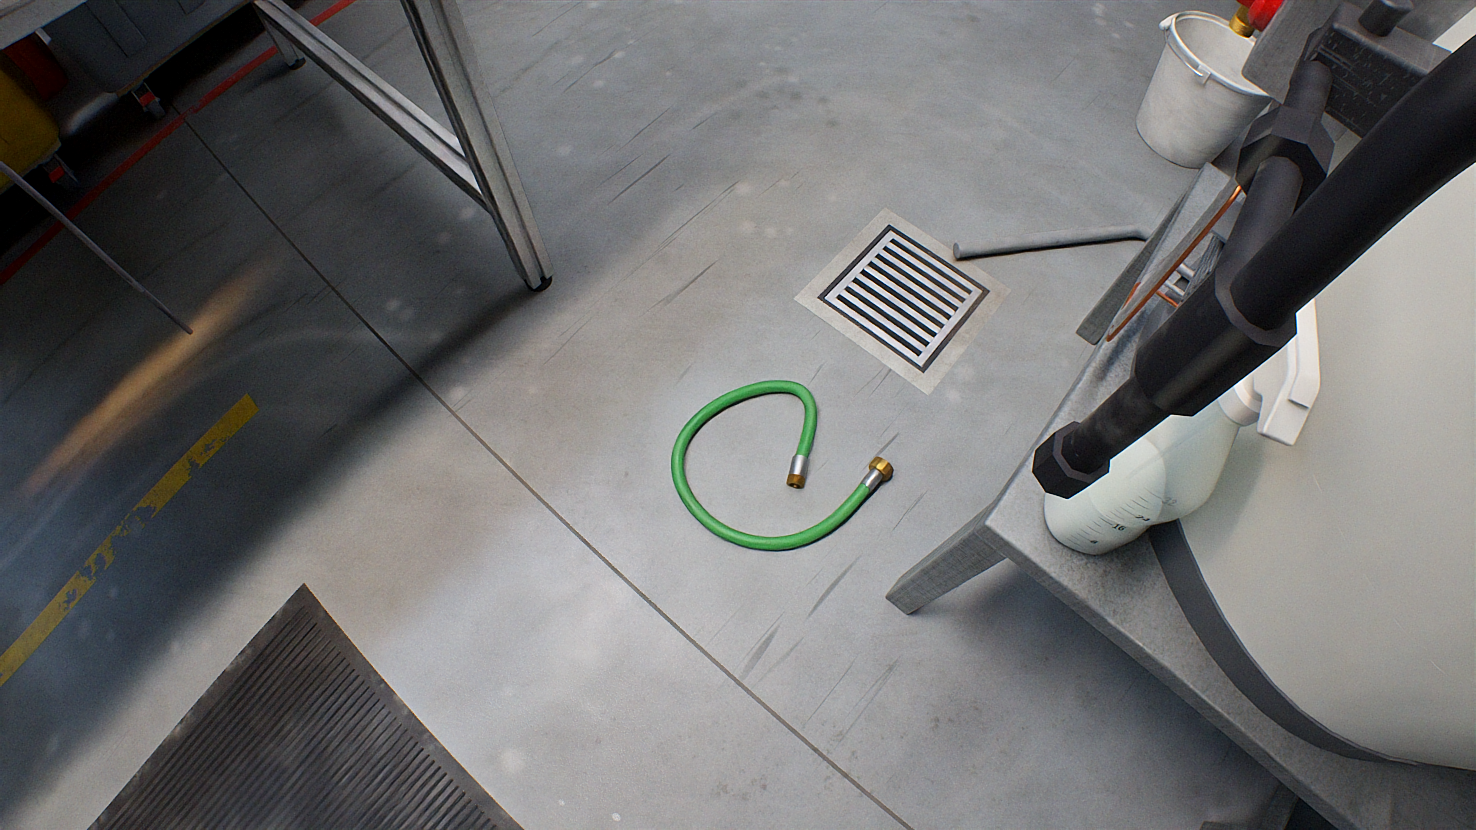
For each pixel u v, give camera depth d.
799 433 1.026
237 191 1.288
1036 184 1.238
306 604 0.921
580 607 0.923
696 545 0.957
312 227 1.229
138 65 1.275
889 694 0.866
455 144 1.001
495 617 0.917
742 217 1.205
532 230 1.020
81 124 1.468
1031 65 1.398
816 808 0.808
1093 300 1.122
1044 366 1.068
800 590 0.928
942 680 0.871
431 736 0.847
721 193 1.230
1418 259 0.265
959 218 1.200
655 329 1.108
